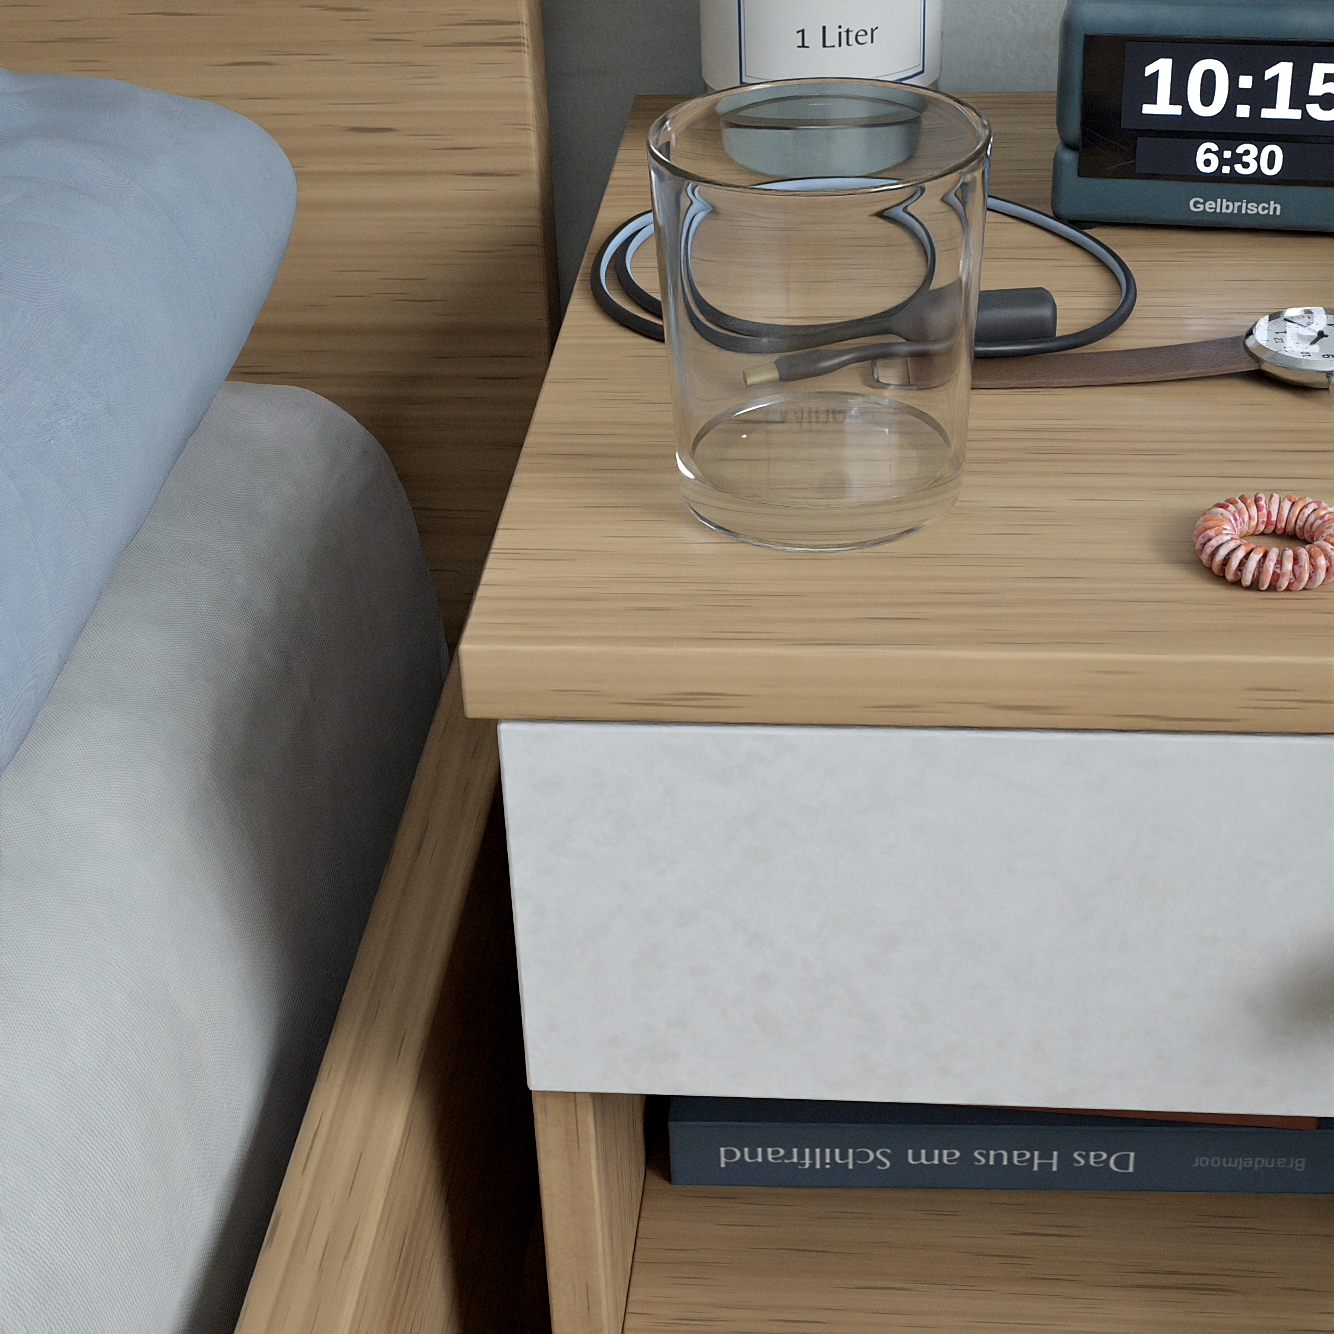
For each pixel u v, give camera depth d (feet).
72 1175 1.927
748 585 1.939
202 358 2.404
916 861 1.945
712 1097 2.595
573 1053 2.076
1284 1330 2.409
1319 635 1.843
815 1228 2.549
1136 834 1.914
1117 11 2.417
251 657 2.486
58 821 2.136
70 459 2.056
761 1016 2.038
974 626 1.873
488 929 2.643
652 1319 2.451
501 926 2.726
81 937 2.046
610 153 3.042
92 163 2.394
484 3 2.812
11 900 2.030
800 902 1.976
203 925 2.239
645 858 1.968
